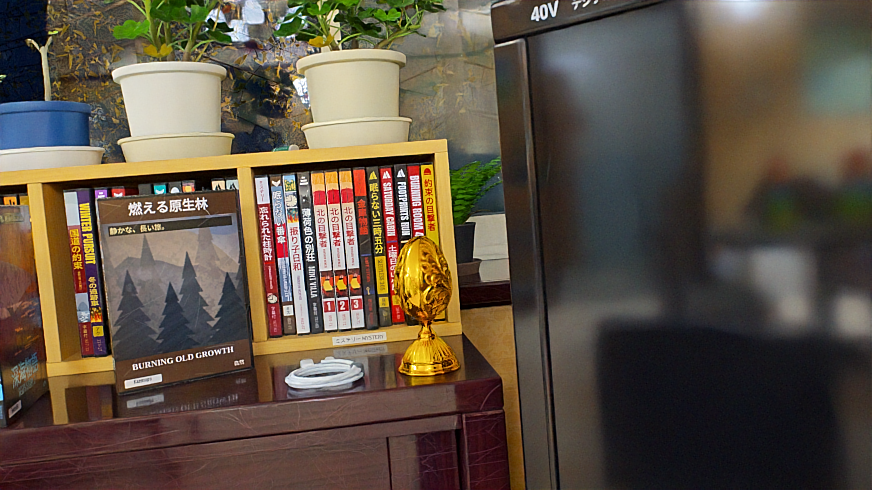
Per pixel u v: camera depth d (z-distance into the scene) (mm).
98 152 897
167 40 923
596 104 437
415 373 701
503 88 480
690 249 405
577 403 468
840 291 353
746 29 372
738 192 383
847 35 341
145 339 731
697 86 393
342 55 870
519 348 492
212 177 1003
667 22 401
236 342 779
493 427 678
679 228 408
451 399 672
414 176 883
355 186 866
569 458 477
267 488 693
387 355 803
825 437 365
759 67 370
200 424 648
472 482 678
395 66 917
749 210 380
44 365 761
